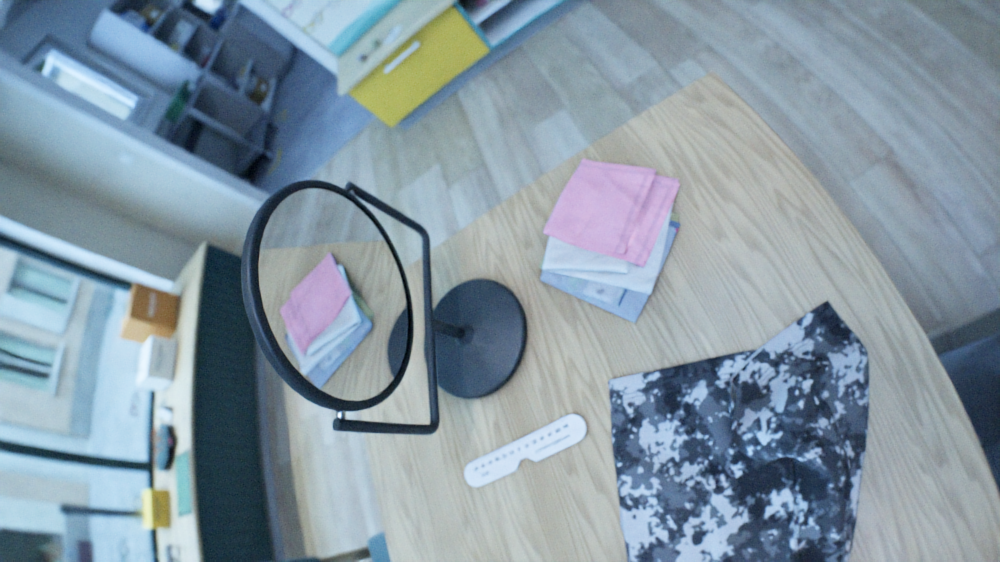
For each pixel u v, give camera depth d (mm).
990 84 693
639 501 339
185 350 1778
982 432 489
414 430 352
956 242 714
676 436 345
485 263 527
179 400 1667
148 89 2579
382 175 2052
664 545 315
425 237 469
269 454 1863
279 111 3458
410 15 1585
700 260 387
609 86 1472
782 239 348
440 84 1852
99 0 2232
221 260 2149
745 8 1253
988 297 633
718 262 377
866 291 292
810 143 1013
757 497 290
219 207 2383
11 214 1335
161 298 1973
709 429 331
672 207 419
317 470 1645
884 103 902
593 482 372
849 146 943
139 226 2160
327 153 2505
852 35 998
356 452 1552
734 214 381
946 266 720
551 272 461
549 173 520
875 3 965
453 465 457
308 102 3078
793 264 336
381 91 1782
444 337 501
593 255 432
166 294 2017
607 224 435
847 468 241
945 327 690
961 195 724
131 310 1757
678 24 1393
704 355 358
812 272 324
